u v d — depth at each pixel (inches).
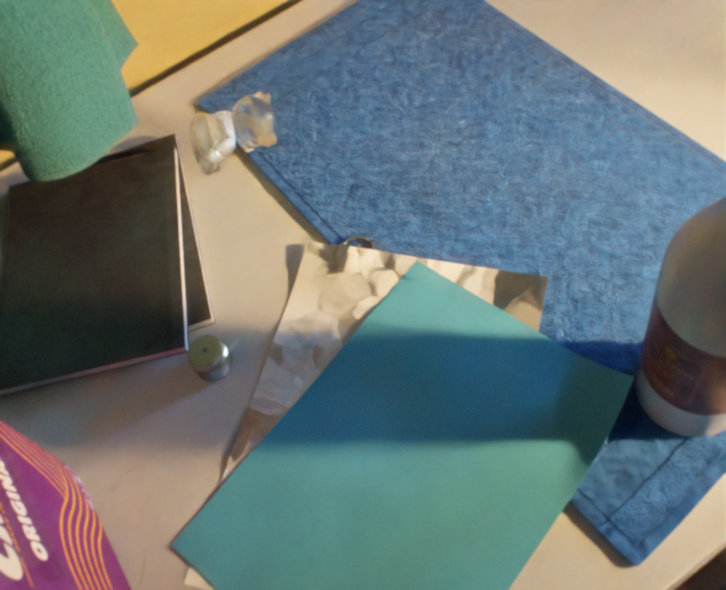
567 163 27.59
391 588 21.16
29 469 20.65
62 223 29.13
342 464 23.16
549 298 24.91
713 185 26.15
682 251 16.75
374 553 21.71
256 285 27.16
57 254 28.37
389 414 23.80
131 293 26.91
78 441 25.06
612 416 22.05
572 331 24.18
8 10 23.38
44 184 30.35
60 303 27.17
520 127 28.80
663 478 21.44
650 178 26.70
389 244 26.99
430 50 31.71
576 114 28.71
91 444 24.93
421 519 21.96
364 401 24.16
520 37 31.28
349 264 26.54
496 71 30.49
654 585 20.22
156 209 28.76
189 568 22.35
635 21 30.96
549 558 20.97
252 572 21.97
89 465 24.55
